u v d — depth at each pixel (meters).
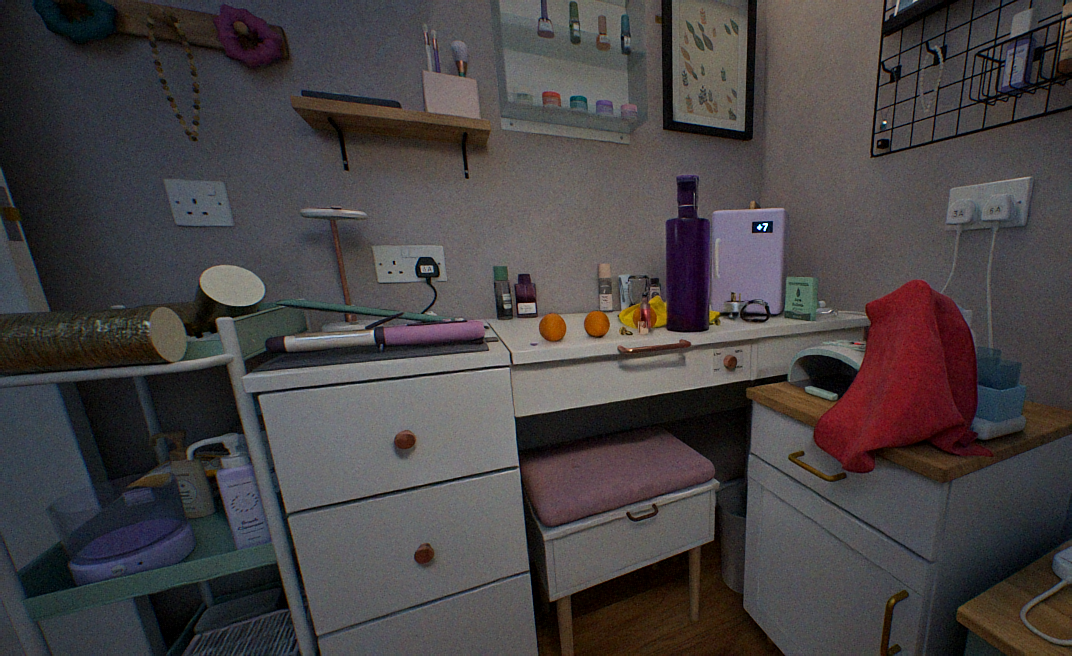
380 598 0.692
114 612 0.794
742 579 1.189
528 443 1.201
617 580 1.264
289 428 0.594
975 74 0.849
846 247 1.166
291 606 0.702
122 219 0.817
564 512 0.834
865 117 1.071
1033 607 0.550
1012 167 0.813
